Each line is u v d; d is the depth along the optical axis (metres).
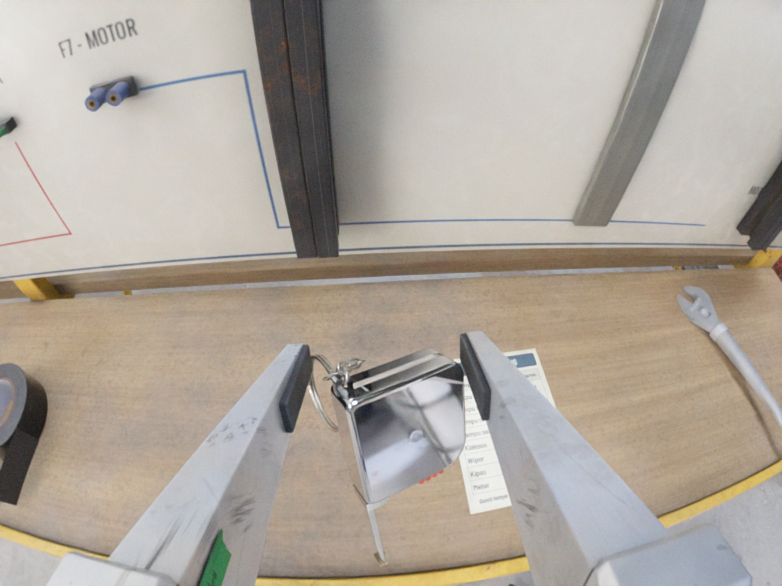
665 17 0.185
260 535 0.065
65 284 0.423
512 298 0.426
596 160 0.297
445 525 0.281
